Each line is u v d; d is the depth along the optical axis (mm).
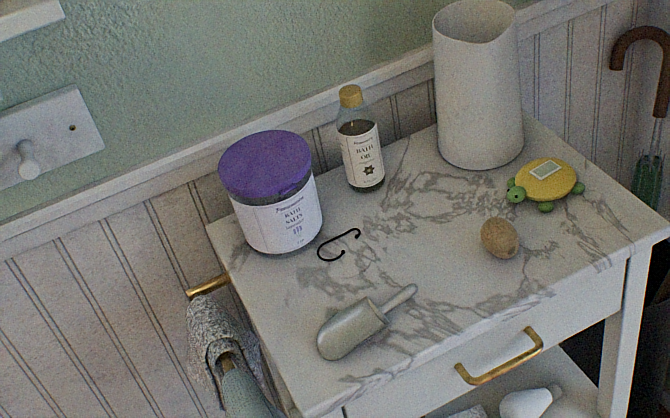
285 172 903
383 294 902
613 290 966
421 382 894
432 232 964
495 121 976
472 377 887
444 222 973
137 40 902
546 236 926
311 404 807
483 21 999
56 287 1051
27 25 617
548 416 1219
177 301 1162
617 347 1061
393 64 1069
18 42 844
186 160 1006
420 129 1179
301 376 836
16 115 870
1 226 948
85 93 911
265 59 991
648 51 1294
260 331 894
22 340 1077
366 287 915
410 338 848
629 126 1401
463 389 950
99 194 978
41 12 616
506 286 879
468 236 948
